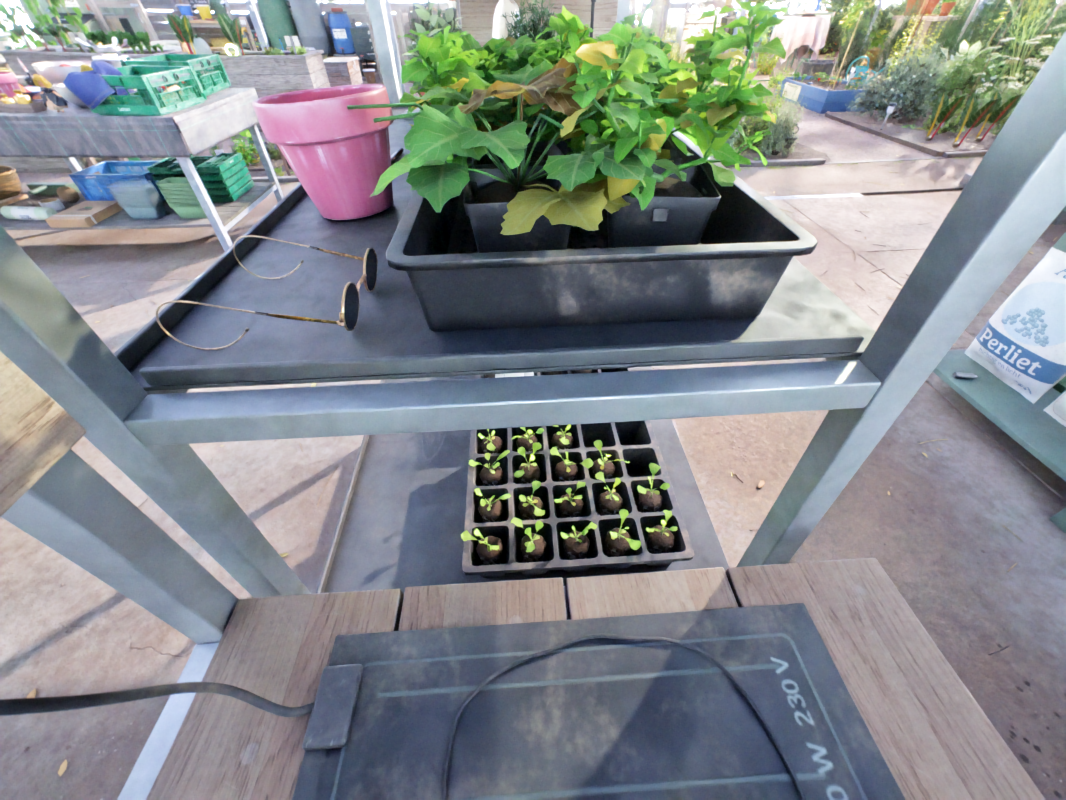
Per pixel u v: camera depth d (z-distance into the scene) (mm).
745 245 315
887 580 402
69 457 261
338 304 395
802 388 312
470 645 362
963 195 254
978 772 307
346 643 364
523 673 346
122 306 2304
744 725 320
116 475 1484
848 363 330
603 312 355
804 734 317
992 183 239
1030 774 907
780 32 8260
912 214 3095
